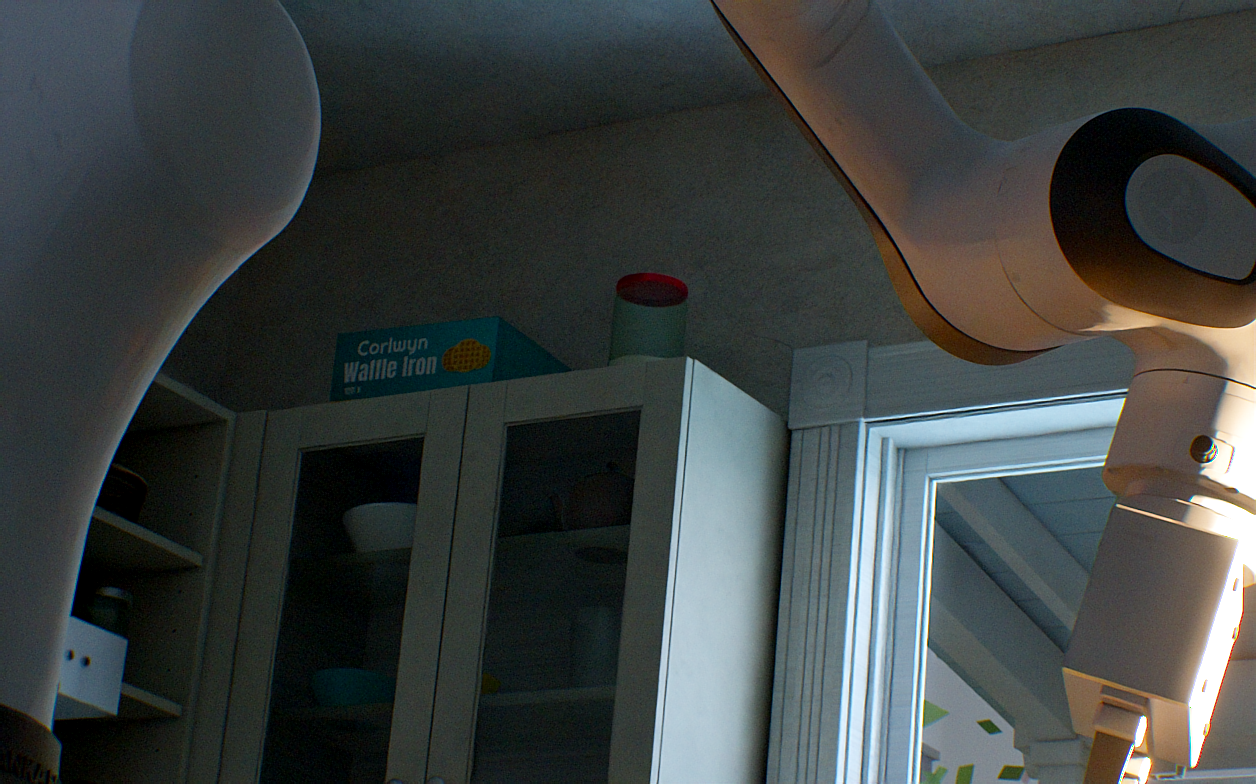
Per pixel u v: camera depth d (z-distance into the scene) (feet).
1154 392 4.570
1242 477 4.484
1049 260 4.471
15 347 3.167
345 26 16.641
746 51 4.689
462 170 17.944
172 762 16.077
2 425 3.166
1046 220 4.454
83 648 14.837
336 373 16.629
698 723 15.033
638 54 16.653
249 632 16.201
